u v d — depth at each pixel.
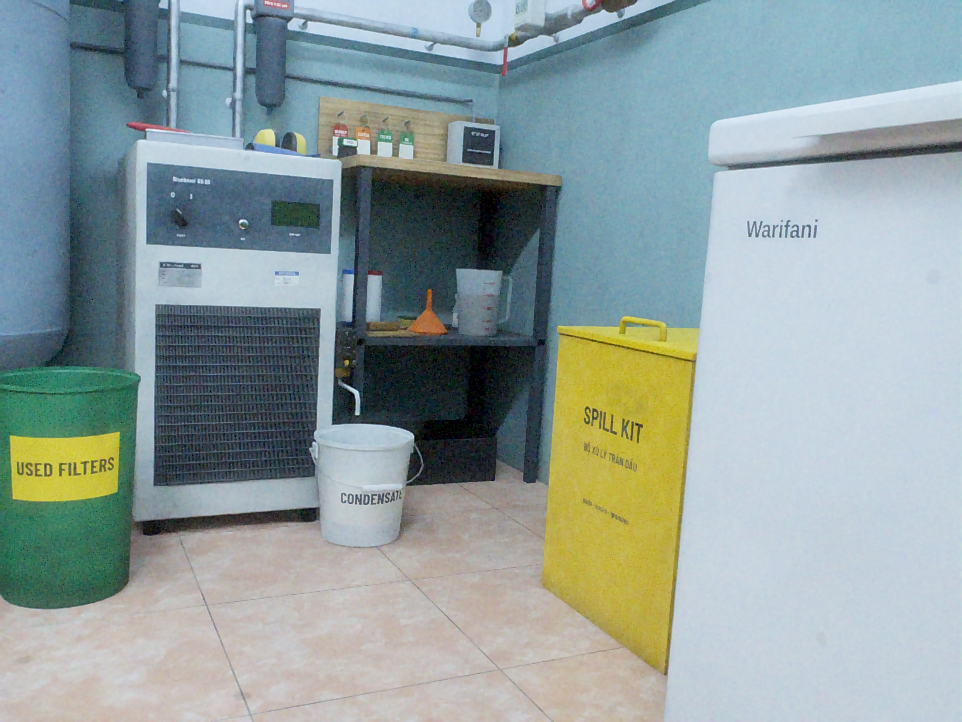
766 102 1.756
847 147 0.888
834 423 0.905
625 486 1.504
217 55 2.431
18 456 1.476
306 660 1.393
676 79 2.010
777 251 0.976
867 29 1.538
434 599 1.666
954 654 0.785
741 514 1.028
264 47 2.339
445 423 2.776
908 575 0.827
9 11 1.707
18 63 1.737
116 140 2.348
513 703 1.297
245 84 2.474
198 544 1.888
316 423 2.030
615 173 2.230
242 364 1.931
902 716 0.833
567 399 1.674
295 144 2.139
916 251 0.818
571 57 2.418
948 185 0.789
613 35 2.236
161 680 1.303
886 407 0.848
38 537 1.498
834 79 1.603
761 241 0.998
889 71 1.497
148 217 1.809
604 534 1.562
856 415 0.880
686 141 1.979
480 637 1.513
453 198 2.806
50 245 1.870
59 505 1.496
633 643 1.485
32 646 1.385
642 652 1.462
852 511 0.885
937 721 0.800
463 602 1.660
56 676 1.297
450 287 2.845
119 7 2.307
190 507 1.932
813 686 0.931
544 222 2.457
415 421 2.733
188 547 1.866
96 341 2.397
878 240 0.856
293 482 2.029
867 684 0.869
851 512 0.886
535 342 2.496
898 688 0.837
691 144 1.964
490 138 2.710
